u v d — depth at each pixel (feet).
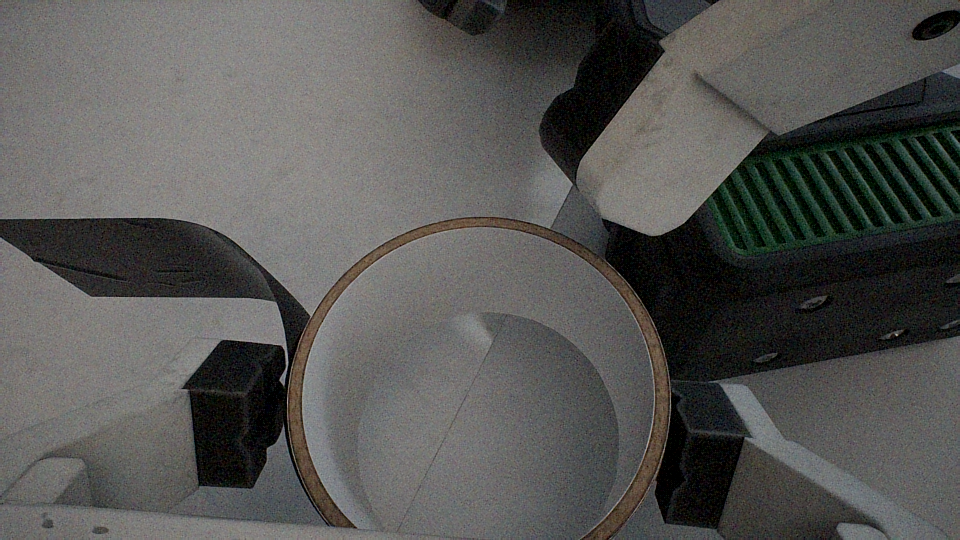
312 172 0.732
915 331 0.537
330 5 0.902
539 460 0.551
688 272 0.432
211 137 0.770
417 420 0.567
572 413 0.573
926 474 0.532
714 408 0.315
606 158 0.217
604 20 0.675
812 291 0.427
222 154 0.753
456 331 0.614
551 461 0.550
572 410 0.574
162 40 0.875
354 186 0.718
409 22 0.874
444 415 0.569
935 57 0.194
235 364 0.313
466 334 0.611
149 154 0.758
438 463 0.553
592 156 0.223
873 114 0.504
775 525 0.283
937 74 0.524
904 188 0.446
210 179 0.733
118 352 0.616
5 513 0.181
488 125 0.761
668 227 0.252
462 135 0.754
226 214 0.704
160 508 0.293
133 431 0.269
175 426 0.288
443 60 0.828
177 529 0.181
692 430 0.296
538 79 0.801
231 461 0.306
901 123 0.471
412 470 0.543
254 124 0.779
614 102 0.219
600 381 0.588
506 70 0.813
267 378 0.327
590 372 0.593
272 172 0.735
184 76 0.832
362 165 0.735
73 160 0.758
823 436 0.552
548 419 0.571
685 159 0.226
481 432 0.567
